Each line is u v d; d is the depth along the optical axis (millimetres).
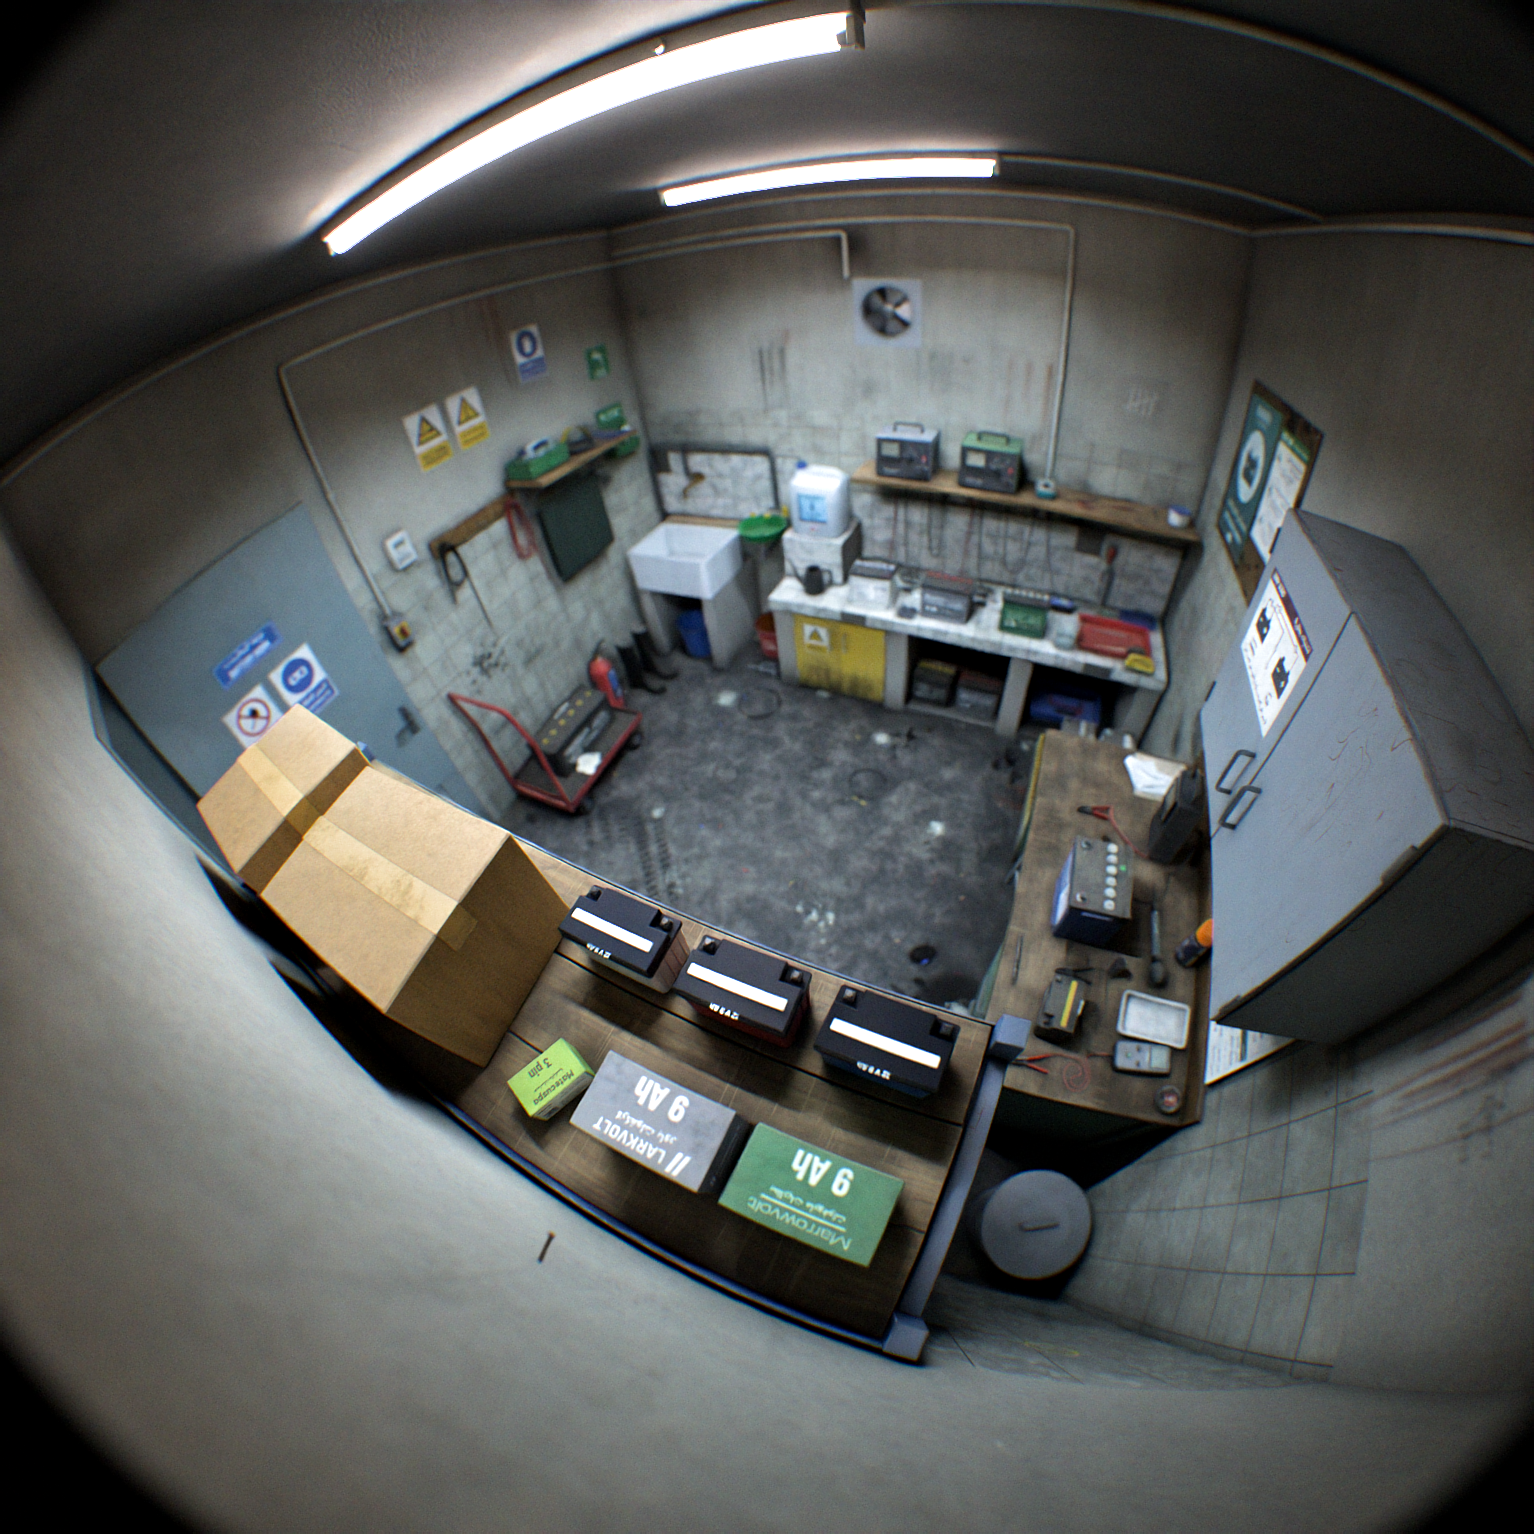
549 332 2466
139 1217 68
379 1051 665
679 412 3238
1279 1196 608
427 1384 105
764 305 2589
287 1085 306
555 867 915
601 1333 243
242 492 1389
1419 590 648
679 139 944
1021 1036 637
